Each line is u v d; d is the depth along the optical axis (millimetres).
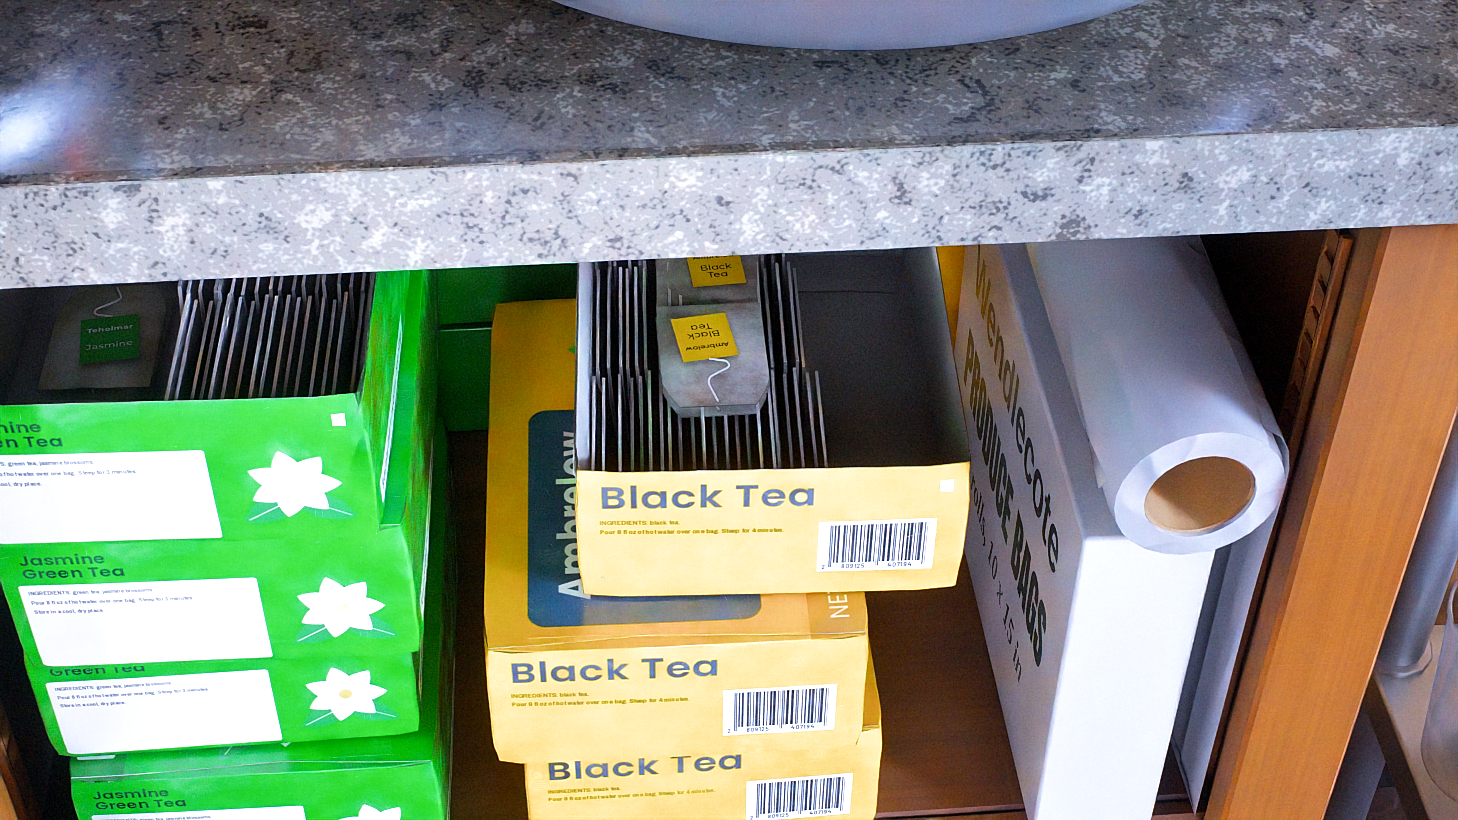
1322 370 781
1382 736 1451
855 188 626
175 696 838
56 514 741
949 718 966
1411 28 666
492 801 931
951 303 1063
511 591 834
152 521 745
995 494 956
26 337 834
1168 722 872
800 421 822
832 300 962
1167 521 781
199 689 837
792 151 617
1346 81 644
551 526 859
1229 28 665
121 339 815
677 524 803
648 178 618
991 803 932
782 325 864
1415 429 742
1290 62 652
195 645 796
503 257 633
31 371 819
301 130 622
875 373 926
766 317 879
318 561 770
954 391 835
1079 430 836
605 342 883
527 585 836
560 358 934
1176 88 641
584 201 622
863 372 926
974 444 999
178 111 629
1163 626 830
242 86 639
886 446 893
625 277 945
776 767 883
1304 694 838
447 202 618
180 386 734
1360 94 639
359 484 738
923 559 822
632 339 885
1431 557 1388
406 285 847
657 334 859
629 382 852
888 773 943
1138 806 910
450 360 1067
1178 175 632
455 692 976
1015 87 641
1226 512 780
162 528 748
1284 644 816
